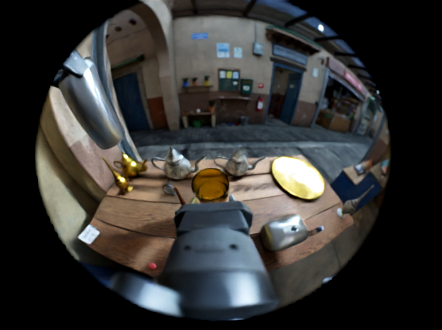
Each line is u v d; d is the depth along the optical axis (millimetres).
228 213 127
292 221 215
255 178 481
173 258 51
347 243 369
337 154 1858
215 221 112
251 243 71
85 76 56
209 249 54
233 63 2199
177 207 364
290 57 1906
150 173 510
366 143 2693
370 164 649
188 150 2063
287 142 2333
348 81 1747
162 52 1605
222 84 2560
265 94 2744
